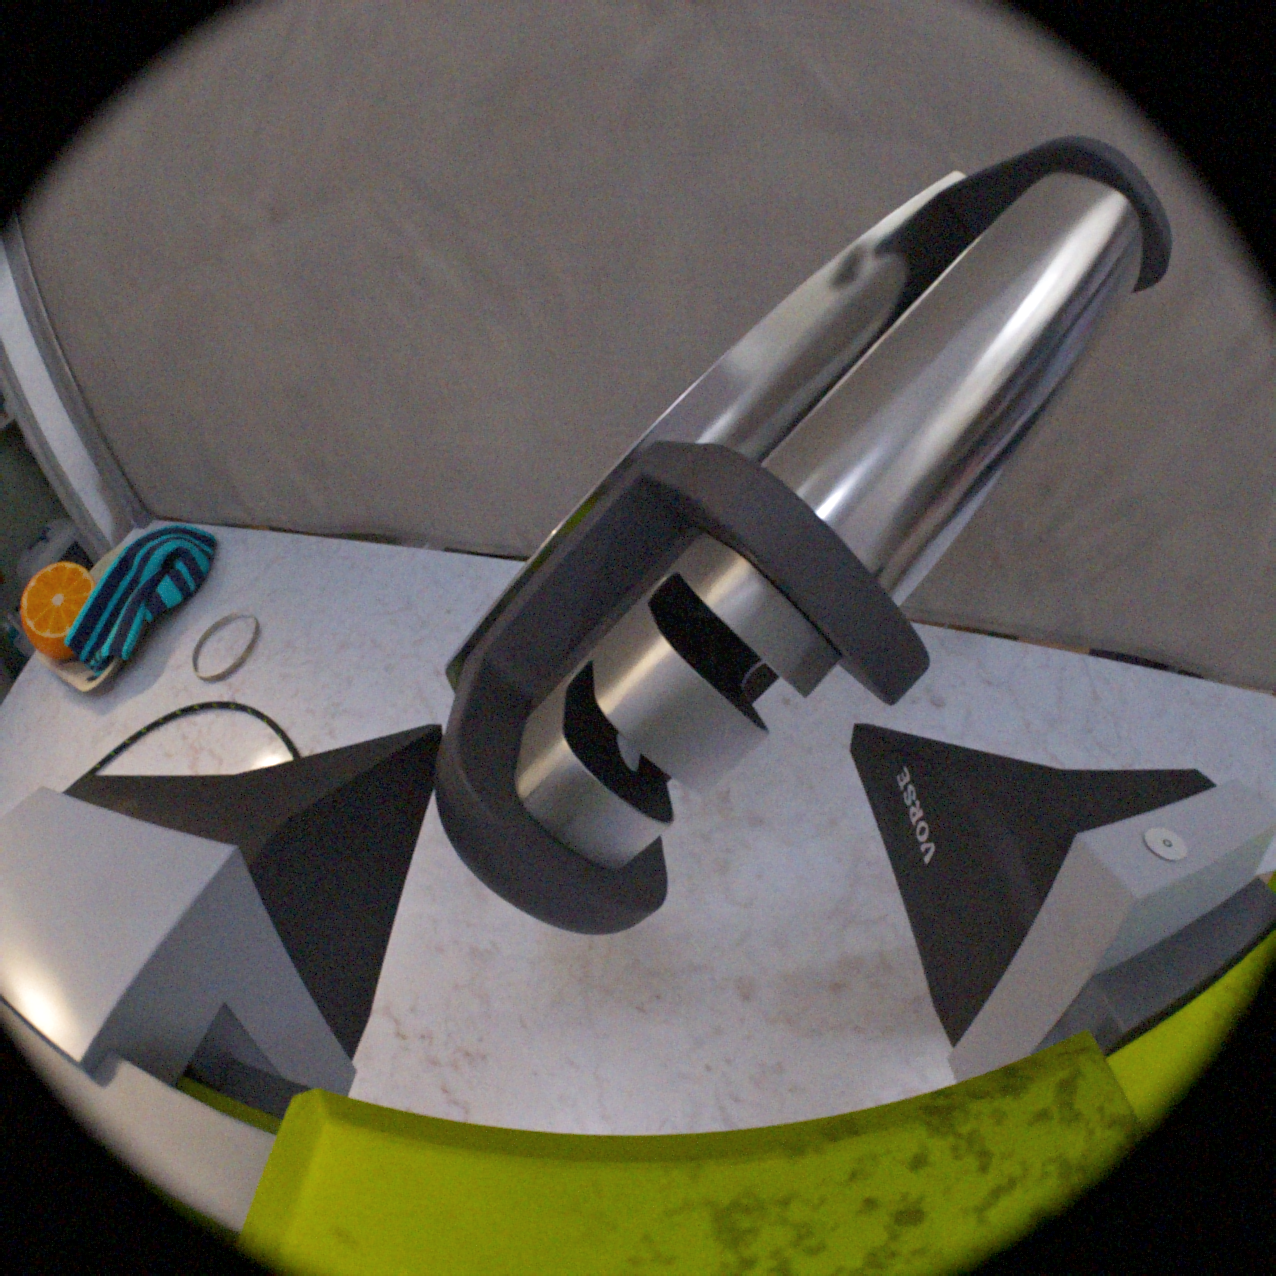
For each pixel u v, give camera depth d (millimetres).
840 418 76
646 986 205
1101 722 246
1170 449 174
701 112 157
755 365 119
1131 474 194
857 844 234
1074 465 208
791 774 263
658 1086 175
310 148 193
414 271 245
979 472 71
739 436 123
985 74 99
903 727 270
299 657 353
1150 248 61
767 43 124
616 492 114
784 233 187
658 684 79
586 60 148
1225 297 105
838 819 244
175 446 422
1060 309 63
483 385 295
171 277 272
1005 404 68
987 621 298
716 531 82
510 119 177
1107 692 257
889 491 71
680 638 94
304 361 317
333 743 303
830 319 116
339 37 137
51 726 336
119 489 503
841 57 119
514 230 222
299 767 68
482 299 254
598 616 119
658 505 113
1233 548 183
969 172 136
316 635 365
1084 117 91
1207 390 142
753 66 134
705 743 80
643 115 164
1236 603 200
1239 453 149
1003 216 71
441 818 81
